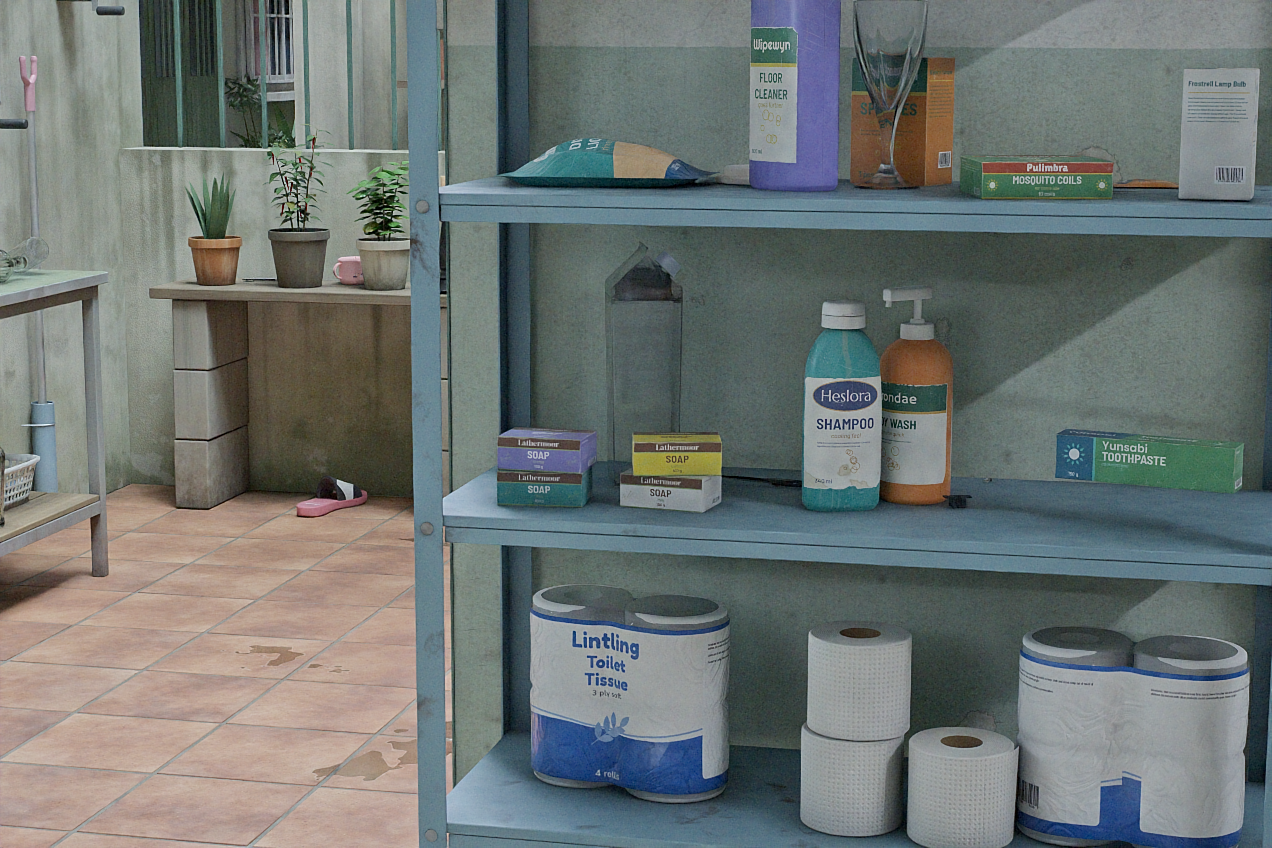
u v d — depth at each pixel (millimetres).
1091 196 2118
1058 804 2228
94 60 6150
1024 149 2405
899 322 2464
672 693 2339
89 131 6138
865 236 2458
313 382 6298
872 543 2160
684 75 2474
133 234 6348
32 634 4819
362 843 3565
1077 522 2223
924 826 2233
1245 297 2378
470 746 2658
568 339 2551
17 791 3811
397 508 6131
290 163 6032
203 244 6030
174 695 4371
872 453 2266
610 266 2527
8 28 5686
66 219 6028
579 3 2487
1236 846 2220
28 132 5729
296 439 6337
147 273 6358
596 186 2278
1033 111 2396
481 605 2626
